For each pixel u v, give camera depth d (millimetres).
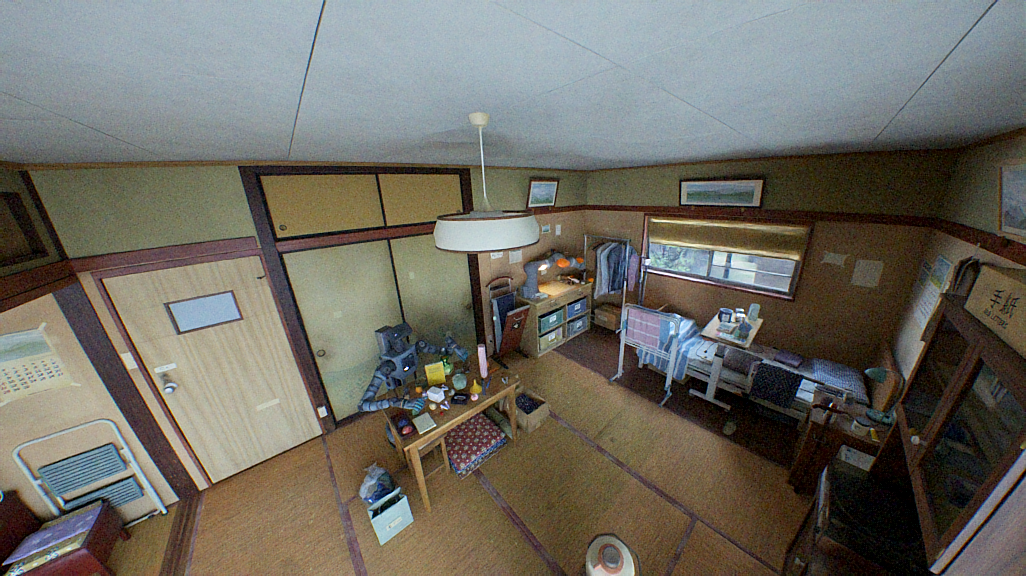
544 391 3029
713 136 1626
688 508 1824
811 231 2569
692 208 3295
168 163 1547
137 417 1654
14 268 1065
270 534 1696
